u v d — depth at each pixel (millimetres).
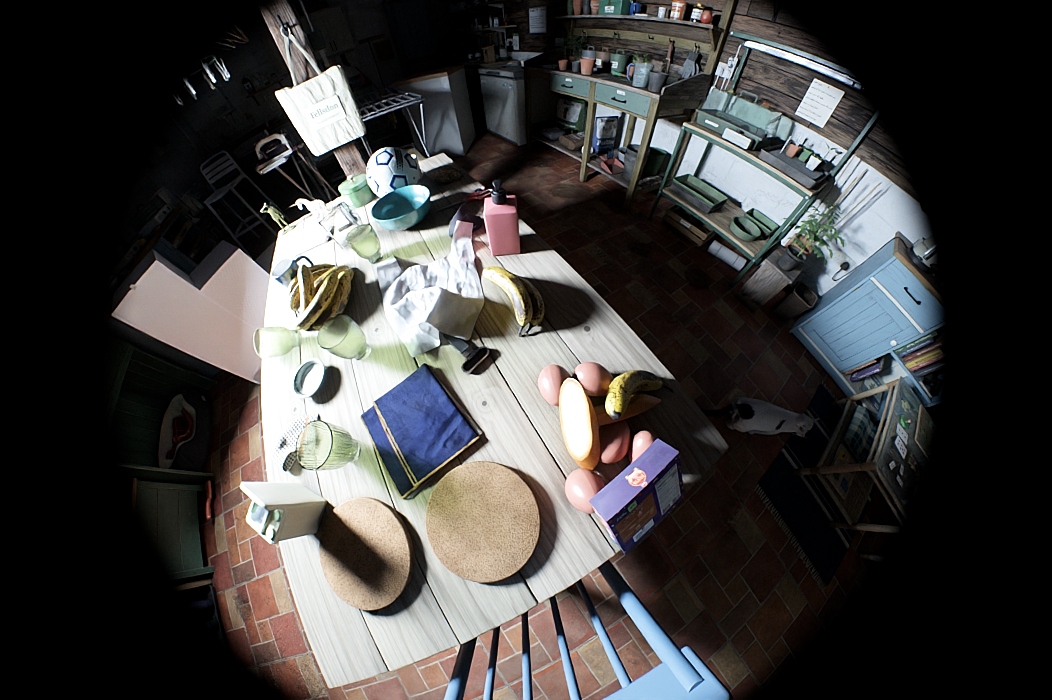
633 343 473
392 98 1460
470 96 3595
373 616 266
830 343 1028
